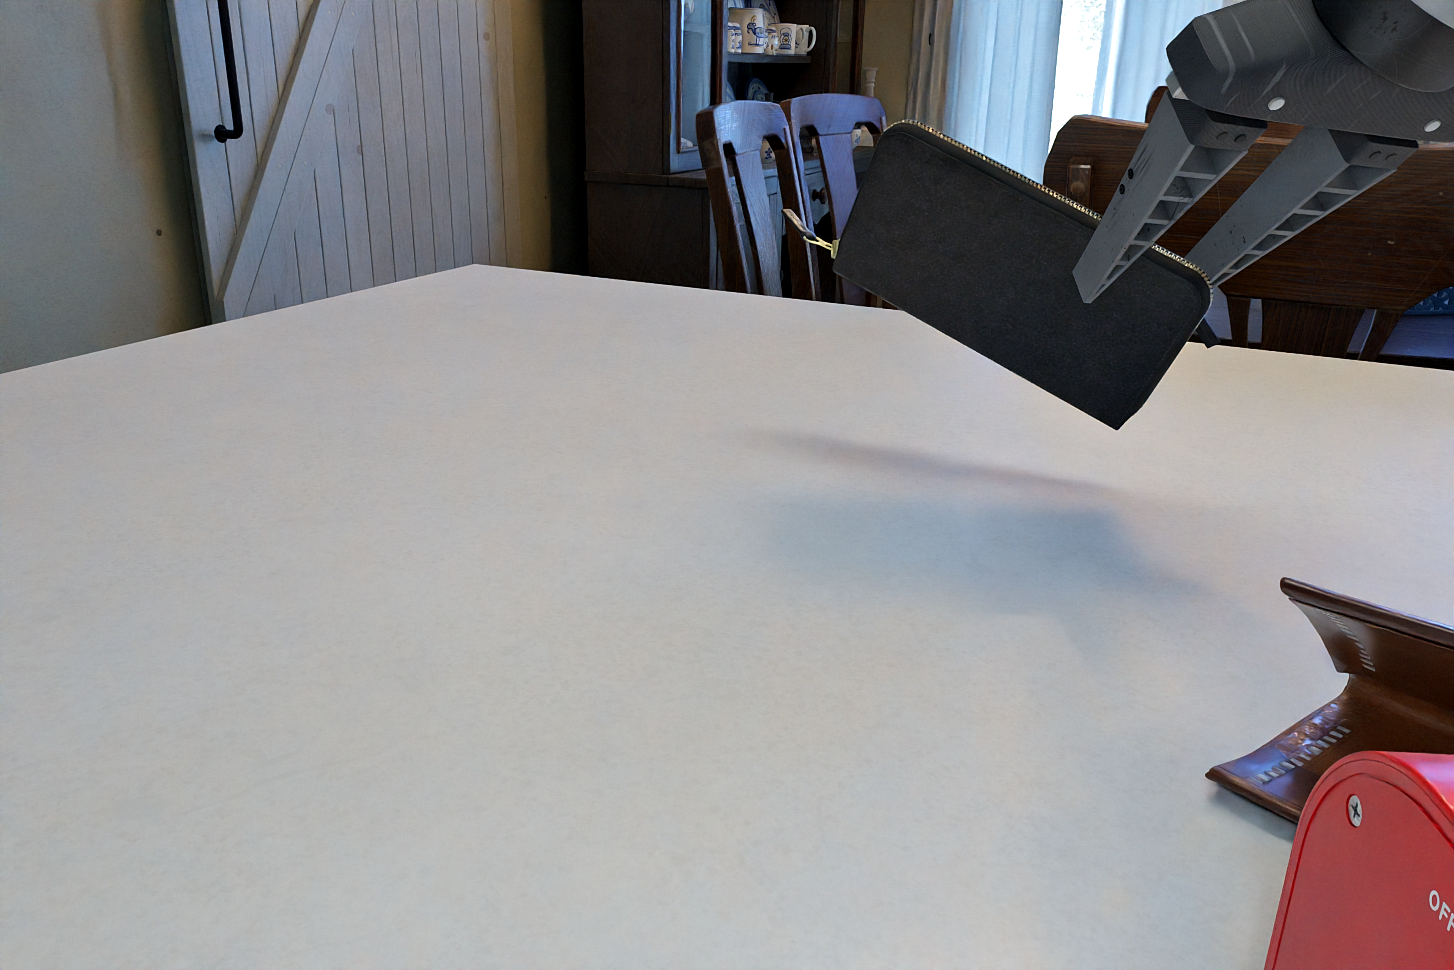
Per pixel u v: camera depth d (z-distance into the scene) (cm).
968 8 375.1
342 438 64.9
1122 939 28.8
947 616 45.4
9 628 43.0
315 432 65.8
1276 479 61.3
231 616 44.3
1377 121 43.2
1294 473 62.3
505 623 44.2
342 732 36.9
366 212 238.4
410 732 36.9
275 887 30.0
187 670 40.4
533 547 51.0
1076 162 109.8
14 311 179.2
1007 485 59.7
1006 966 27.8
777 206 321.9
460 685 39.8
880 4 400.0
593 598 46.3
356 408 70.4
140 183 195.9
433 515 54.3
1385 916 17.4
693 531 53.1
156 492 56.5
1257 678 41.2
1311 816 19.9
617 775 34.9
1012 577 49.0
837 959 28.0
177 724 37.1
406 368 79.5
